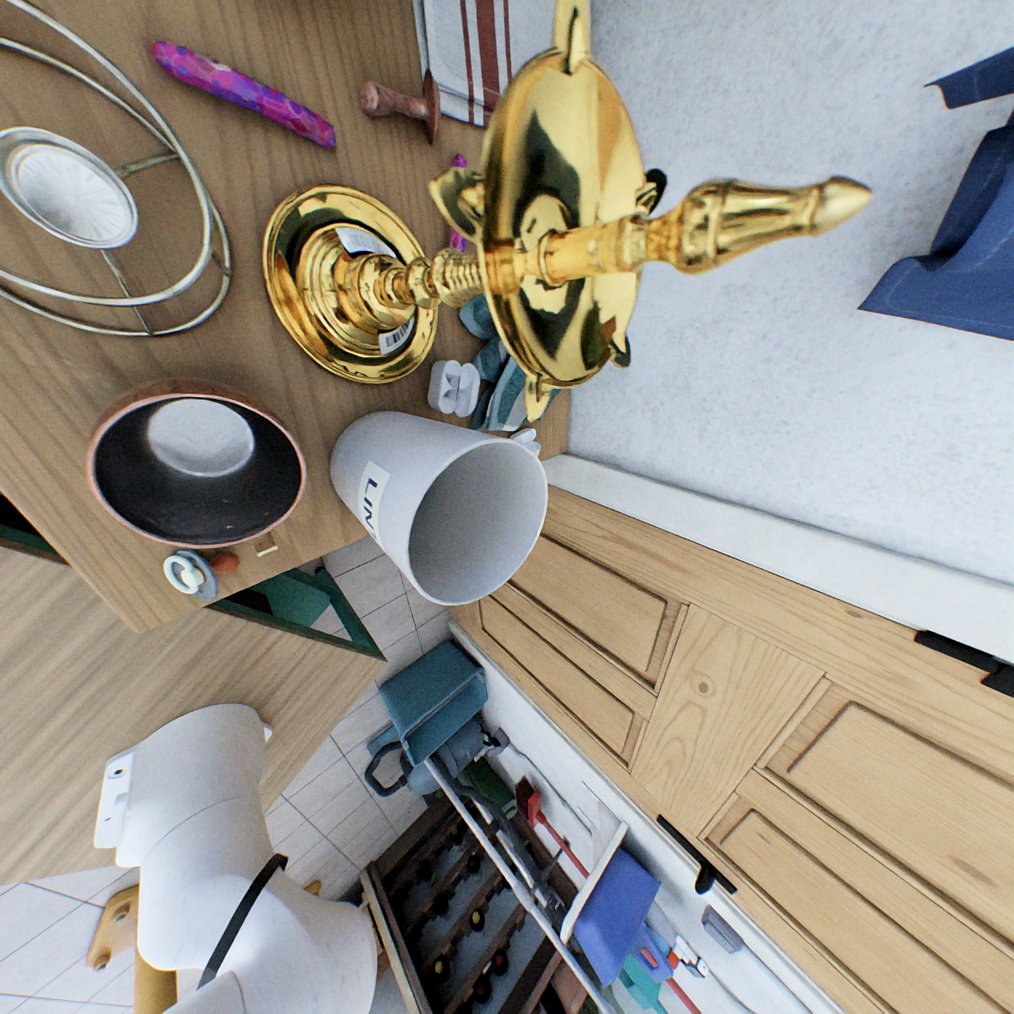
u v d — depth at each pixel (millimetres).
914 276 217
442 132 268
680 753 637
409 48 236
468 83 261
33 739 354
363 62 222
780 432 336
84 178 154
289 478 234
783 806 504
